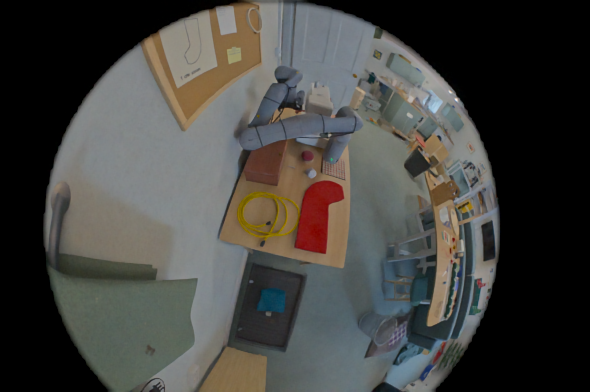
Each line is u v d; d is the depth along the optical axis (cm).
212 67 18.0
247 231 60.5
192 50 8.9
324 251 58.4
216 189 50.7
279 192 65.5
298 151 71.7
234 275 108.2
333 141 55.8
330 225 61.9
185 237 38.0
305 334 113.5
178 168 27.7
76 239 5.7
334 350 107.1
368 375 90.4
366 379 88.4
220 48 14.1
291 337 113.0
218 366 68.6
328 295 122.7
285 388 94.3
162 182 24.0
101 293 5.7
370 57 102.0
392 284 122.1
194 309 48.4
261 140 46.7
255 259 131.2
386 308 115.5
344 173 68.4
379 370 90.2
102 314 5.1
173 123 19.9
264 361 90.7
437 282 51.7
